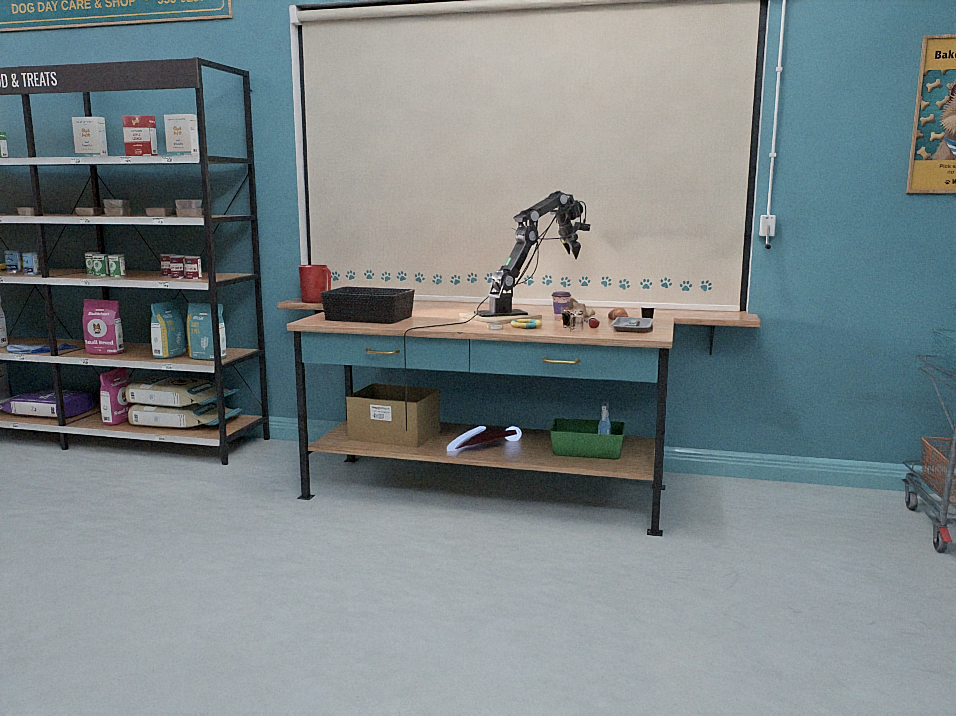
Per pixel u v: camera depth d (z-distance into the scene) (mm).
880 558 2913
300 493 3544
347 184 4005
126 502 3444
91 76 3649
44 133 4323
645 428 3820
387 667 2250
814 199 3432
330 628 2451
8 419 4235
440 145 3849
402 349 3227
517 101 3719
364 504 3419
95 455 4056
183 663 2270
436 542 3049
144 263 4330
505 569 2831
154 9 4009
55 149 4325
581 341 3006
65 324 4540
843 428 3592
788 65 3353
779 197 3465
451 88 3783
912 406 3501
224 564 2871
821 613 2535
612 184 3683
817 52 3317
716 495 3516
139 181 4236
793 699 2107
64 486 3631
